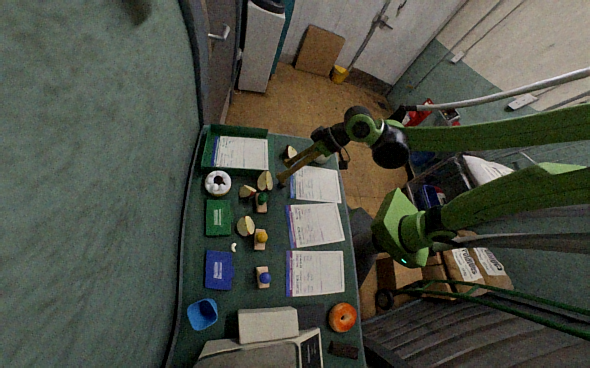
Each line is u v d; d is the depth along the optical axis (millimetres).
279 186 649
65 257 155
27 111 131
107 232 188
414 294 1345
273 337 369
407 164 2288
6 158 124
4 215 126
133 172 232
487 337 848
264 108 1823
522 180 353
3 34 127
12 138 126
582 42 1277
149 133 269
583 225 1176
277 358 332
